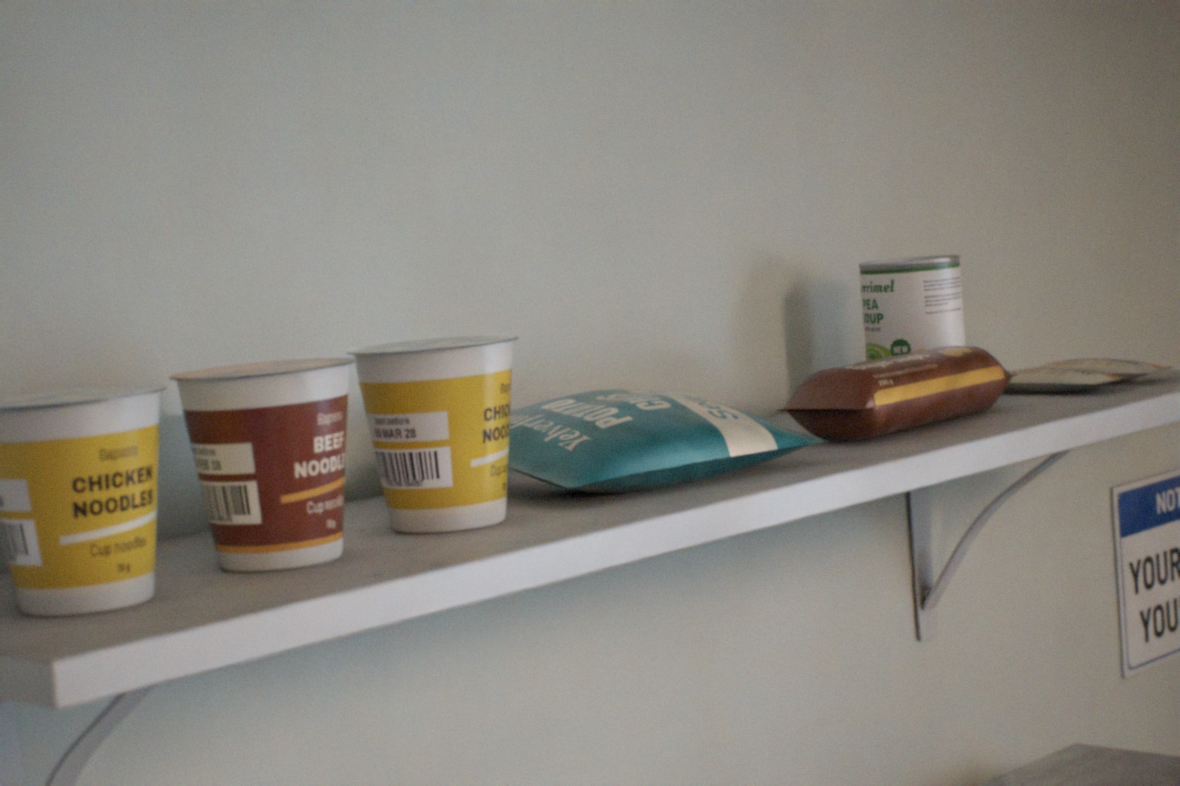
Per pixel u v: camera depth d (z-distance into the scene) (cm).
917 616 183.5
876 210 179.8
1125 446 207.0
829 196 175.5
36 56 124.8
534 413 137.5
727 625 167.0
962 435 147.3
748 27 168.5
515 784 151.4
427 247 145.6
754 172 169.0
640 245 160.1
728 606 167.1
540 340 153.0
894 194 181.5
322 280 139.4
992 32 191.4
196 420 114.3
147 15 130.1
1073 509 200.7
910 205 183.1
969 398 155.6
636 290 159.8
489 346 122.2
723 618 166.7
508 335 126.6
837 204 176.2
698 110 164.5
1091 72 202.6
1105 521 204.6
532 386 152.4
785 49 171.6
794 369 172.5
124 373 129.1
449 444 122.0
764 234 169.9
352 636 141.2
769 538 170.4
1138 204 208.5
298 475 113.9
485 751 149.4
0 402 107.5
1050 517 198.1
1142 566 208.7
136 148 129.6
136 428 106.3
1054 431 150.7
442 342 125.3
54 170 125.7
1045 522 197.5
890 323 165.6
